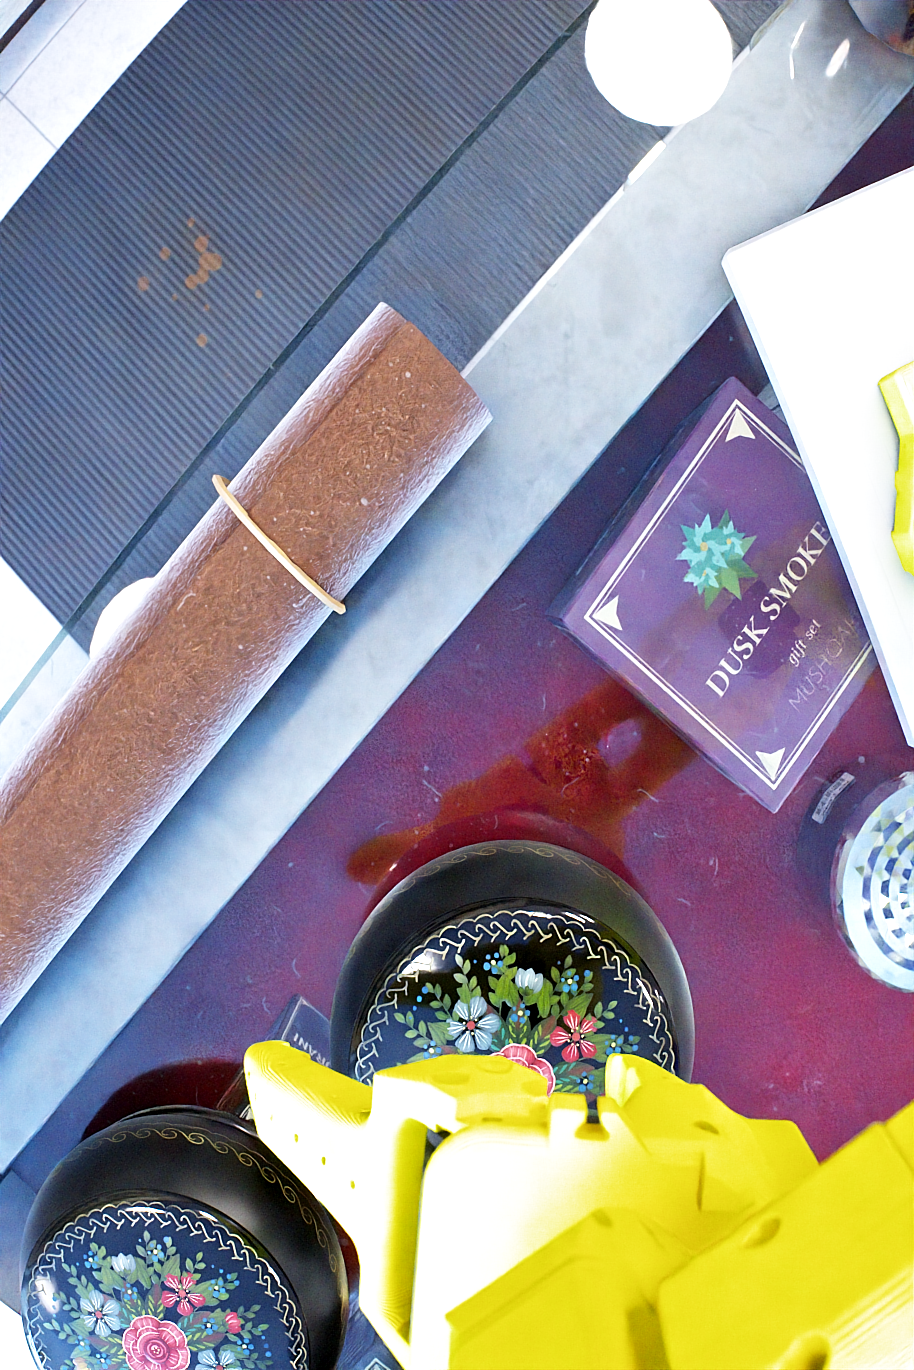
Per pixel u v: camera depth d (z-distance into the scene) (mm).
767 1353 95
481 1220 172
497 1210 172
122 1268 303
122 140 1194
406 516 317
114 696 305
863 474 328
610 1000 296
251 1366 304
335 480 300
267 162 1191
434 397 300
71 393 1209
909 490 315
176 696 305
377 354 304
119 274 1201
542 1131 173
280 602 306
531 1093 192
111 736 304
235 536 302
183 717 307
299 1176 219
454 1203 172
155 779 311
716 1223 171
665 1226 171
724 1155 172
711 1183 167
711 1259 115
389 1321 195
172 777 315
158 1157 317
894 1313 90
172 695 305
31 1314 307
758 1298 104
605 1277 128
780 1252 108
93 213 1199
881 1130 114
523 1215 172
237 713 317
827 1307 95
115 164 1195
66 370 1208
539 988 295
